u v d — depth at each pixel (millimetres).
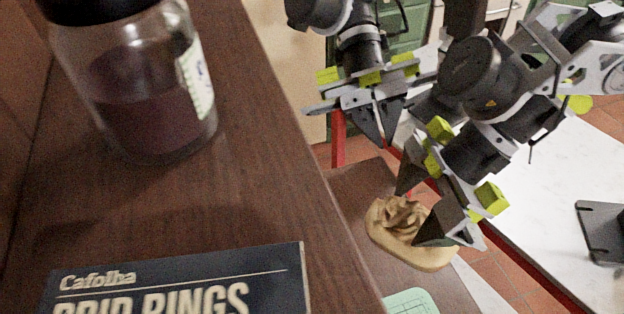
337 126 1060
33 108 291
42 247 215
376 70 507
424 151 499
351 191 811
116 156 261
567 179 765
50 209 233
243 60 333
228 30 369
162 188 240
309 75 1786
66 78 326
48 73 336
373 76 507
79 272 179
